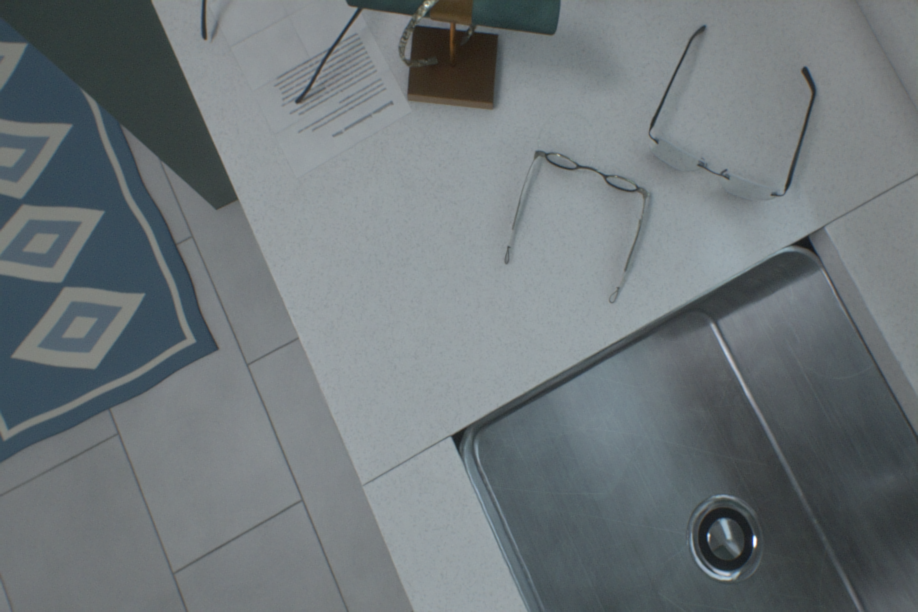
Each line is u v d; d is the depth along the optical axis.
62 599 1.455
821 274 0.686
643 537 0.900
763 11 0.682
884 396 0.676
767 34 0.679
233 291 1.552
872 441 0.724
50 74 1.604
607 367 0.929
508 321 0.634
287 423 1.515
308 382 1.528
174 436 1.505
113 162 1.580
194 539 1.477
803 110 0.669
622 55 0.672
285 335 1.541
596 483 0.908
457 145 0.655
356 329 0.629
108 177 1.576
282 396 1.523
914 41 0.644
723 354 0.935
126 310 1.536
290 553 1.478
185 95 1.148
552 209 0.649
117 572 1.465
